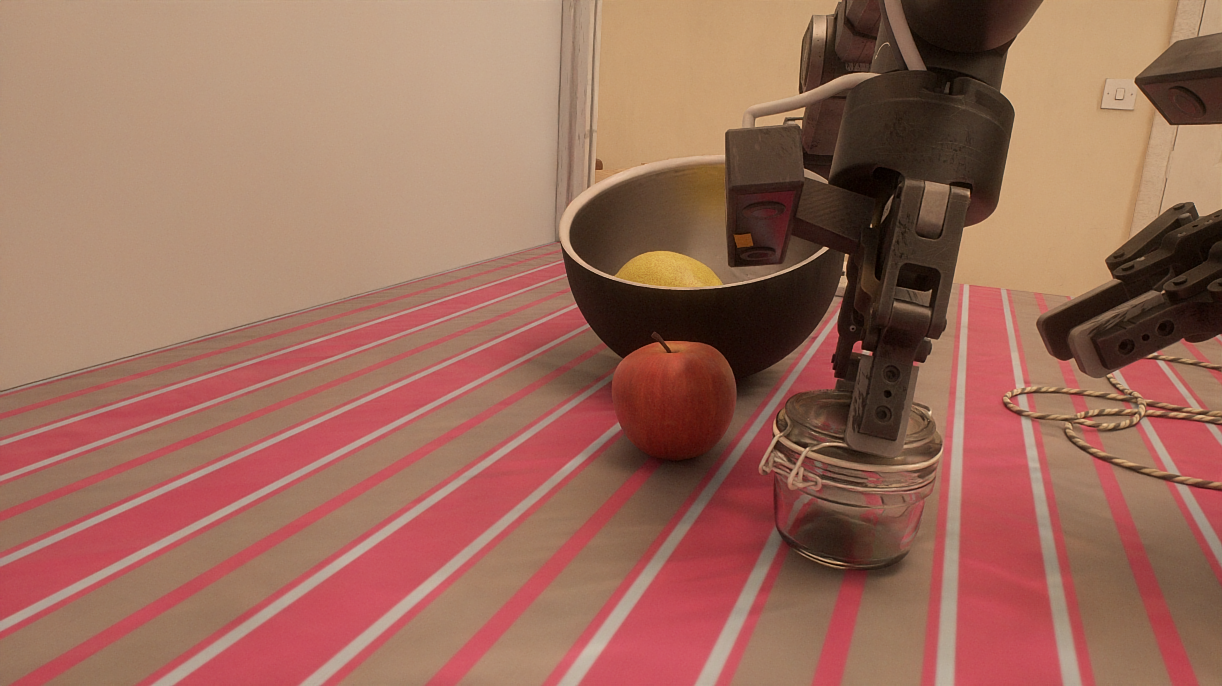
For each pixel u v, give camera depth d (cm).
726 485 43.0
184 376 54.9
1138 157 246.5
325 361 59.5
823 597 33.4
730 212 36.3
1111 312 33.8
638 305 52.6
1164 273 38.8
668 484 42.8
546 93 108.6
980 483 44.9
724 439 49.1
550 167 112.7
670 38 294.7
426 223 88.3
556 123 112.4
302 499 39.2
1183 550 38.8
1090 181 252.7
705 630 30.9
